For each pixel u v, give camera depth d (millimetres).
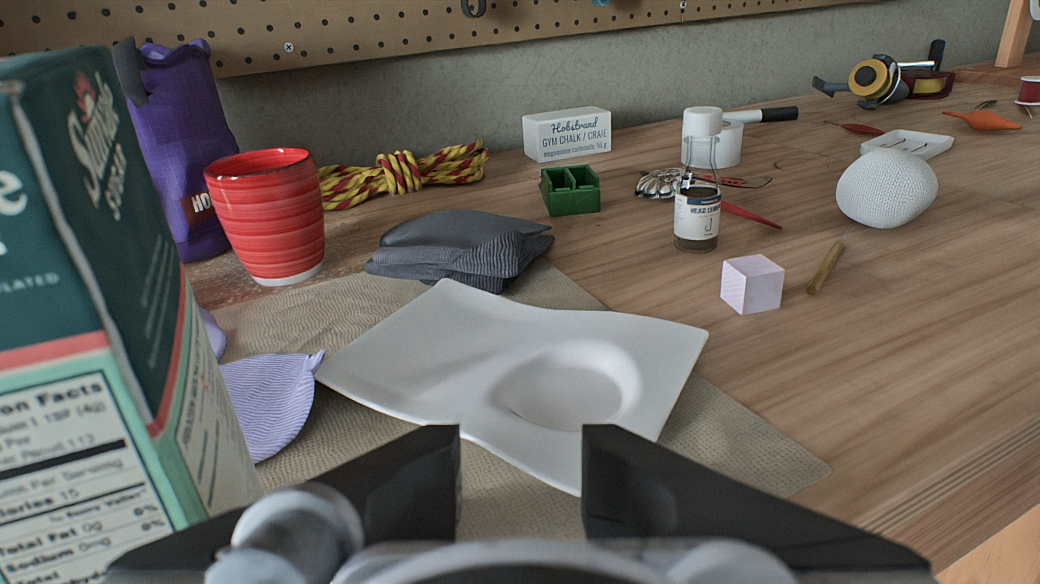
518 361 302
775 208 510
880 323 343
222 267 478
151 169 438
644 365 283
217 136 472
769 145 681
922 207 427
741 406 287
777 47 882
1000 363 303
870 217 439
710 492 113
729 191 555
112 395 109
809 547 91
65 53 127
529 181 621
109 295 106
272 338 372
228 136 487
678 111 847
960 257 408
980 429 263
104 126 133
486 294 381
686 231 434
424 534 135
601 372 294
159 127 432
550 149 674
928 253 417
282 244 418
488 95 716
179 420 128
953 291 369
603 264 436
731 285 366
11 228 92
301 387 295
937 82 838
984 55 1108
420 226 491
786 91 923
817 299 372
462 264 388
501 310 369
